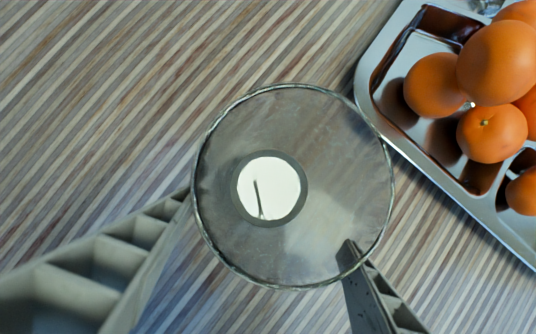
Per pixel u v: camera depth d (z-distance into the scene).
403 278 0.220
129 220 0.080
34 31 0.192
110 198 0.191
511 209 0.243
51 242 0.182
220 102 0.210
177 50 0.208
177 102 0.205
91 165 0.191
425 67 0.202
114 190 0.192
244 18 0.219
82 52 0.197
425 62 0.203
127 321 0.061
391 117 0.230
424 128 0.234
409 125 0.232
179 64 0.207
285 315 0.203
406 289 0.220
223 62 0.213
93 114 0.194
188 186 0.115
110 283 0.073
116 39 0.201
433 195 0.231
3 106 0.184
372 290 0.097
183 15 0.211
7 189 0.180
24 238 0.179
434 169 0.206
